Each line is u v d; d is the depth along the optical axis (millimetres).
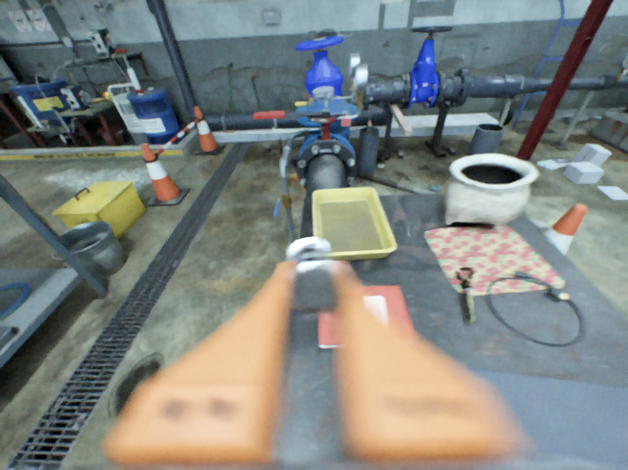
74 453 884
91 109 2656
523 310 435
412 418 52
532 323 417
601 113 3039
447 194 575
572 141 2600
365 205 681
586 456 290
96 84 3013
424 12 2503
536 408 327
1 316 1077
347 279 104
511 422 317
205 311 1289
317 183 1024
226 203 2028
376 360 65
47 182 2448
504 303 446
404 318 421
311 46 1534
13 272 1276
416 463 51
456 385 59
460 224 611
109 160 2776
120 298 1374
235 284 1410
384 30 2604
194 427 50
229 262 1538
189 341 1172
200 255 1596
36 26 2672
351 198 702
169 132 2771
